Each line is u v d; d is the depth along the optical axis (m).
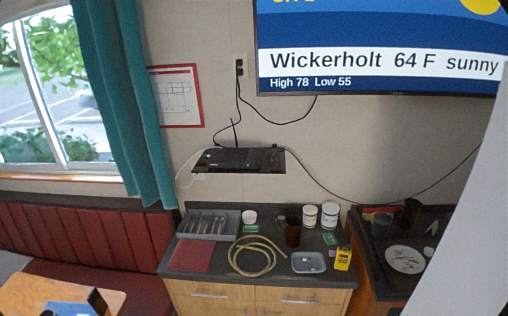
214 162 1.012
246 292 1.130
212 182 1.368
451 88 0.924
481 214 0.295
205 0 0.944
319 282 1.011
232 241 1.245
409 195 1.279
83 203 1.440
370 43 0.887
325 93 0.996
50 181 1.504
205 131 1.222
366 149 1.180
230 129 1.203
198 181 1.374
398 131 1.120
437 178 1.213
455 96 0.938
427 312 0.396
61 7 0.970
